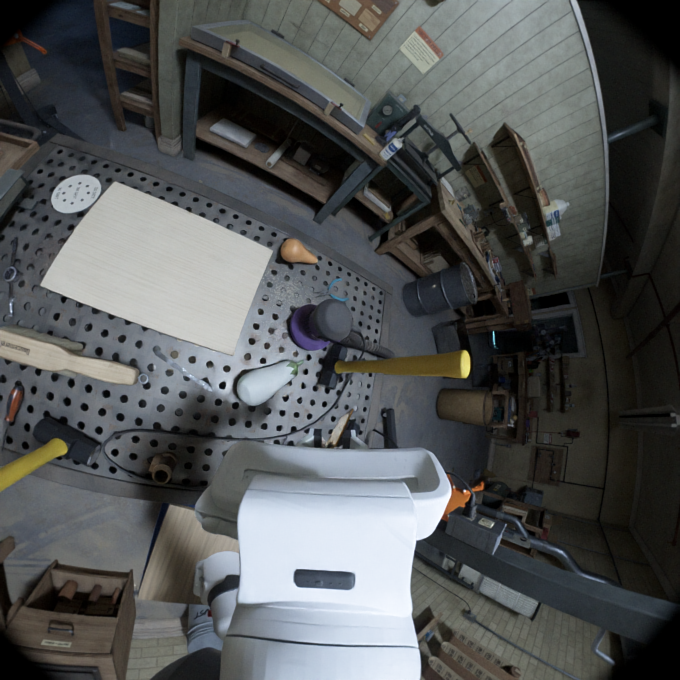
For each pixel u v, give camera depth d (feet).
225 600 0.873
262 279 1.597
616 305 6.577
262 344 1.542
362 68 2.650
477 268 6.121
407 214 5.265
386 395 6.228
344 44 2.165
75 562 1.274
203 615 1.831
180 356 1.195
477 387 11.289
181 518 1.252
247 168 4.401
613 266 7.114
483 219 6.057
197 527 1.305
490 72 1.938
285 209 4.959
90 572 1.330
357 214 6.597
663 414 2.279
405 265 7.822
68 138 0.616
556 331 12.699
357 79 2.925
